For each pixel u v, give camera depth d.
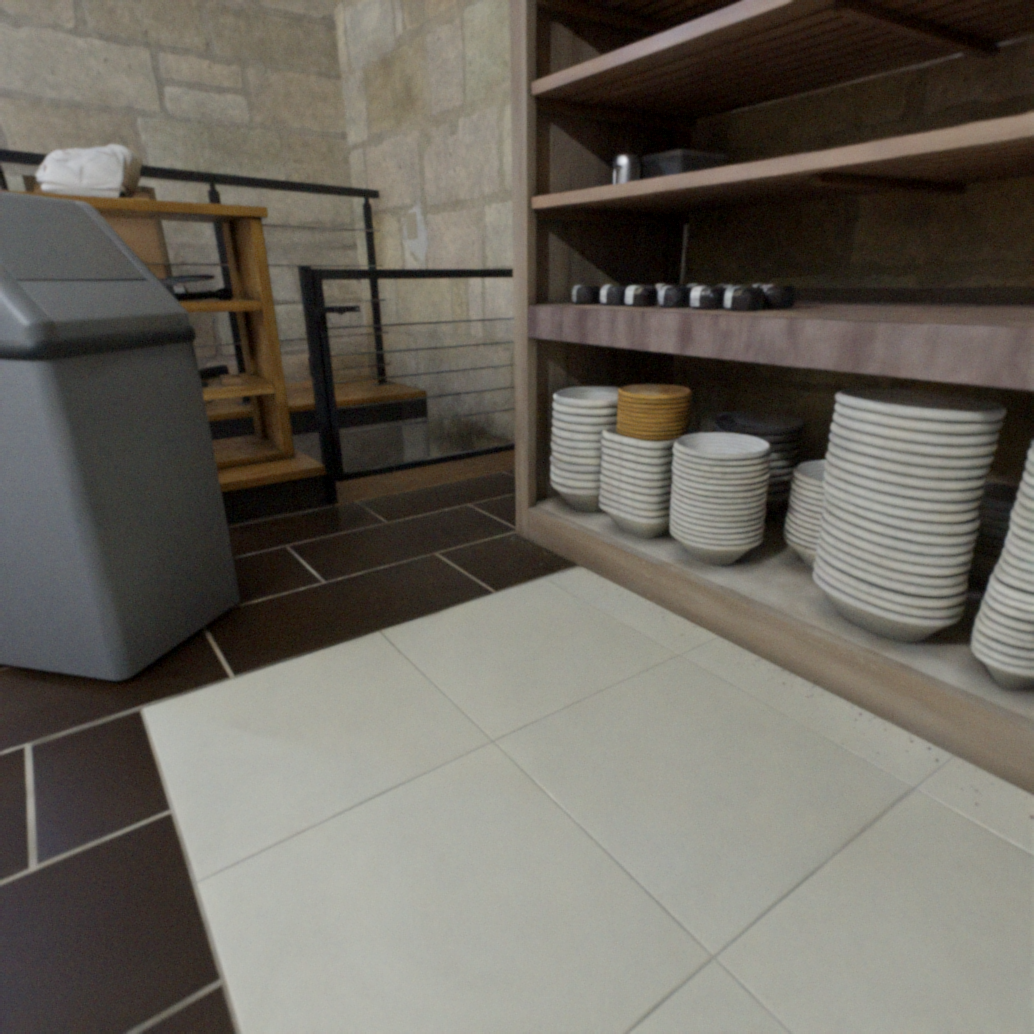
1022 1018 0.712
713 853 0.897
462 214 2.952
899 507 1.108
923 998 0.727
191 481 1.380
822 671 1.232
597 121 1.720
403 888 0.850
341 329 3.951
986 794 0.999
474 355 3.113
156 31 3.111
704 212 1.893
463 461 2.756
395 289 3.622
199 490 1.404
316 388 2.117
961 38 1.244
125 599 1.246
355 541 1.942
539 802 0.982
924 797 0.991
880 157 0.989
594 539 1.687
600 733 1.125
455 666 1.320
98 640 1.238
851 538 1.186
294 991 0.736
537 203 1.614
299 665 1.331
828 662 1.217
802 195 1.518
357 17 3.319
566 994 0.728
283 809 0.977
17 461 1.138
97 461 1.165
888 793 0.998
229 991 0.739
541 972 0.750
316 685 1.265
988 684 1.082
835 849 0.904
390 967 0.757
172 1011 0.723
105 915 0.828
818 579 1.279
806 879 0.862
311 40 3.467
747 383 1.955
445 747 1.096
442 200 3.061
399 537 1.968
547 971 0.751
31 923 0.822
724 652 1.359
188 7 3.155
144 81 3.134
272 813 0.971
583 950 0.773
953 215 1.461
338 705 1.206
